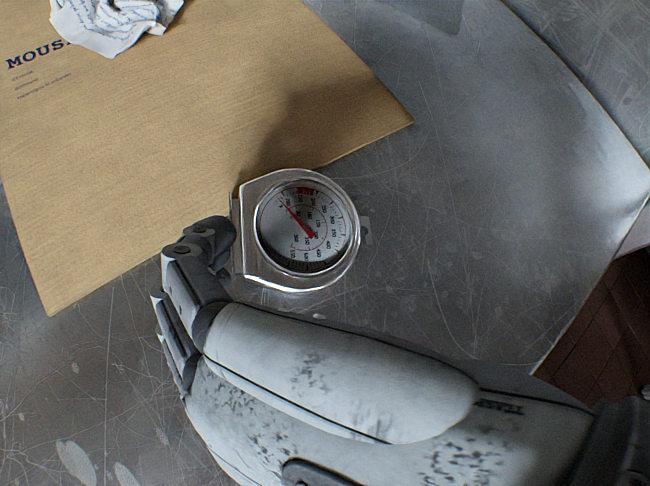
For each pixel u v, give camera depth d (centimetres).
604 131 35.8
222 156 22.6
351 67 28.0
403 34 32.2
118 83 22.9
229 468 8.1
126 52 24.0
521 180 28.6
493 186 27.5
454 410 5.0
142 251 19.4
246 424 6.3
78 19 22.2
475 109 30.4
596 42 34.9
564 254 27.0
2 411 14.9
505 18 39.4
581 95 37.3
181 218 20.6
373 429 5.3
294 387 5.8
